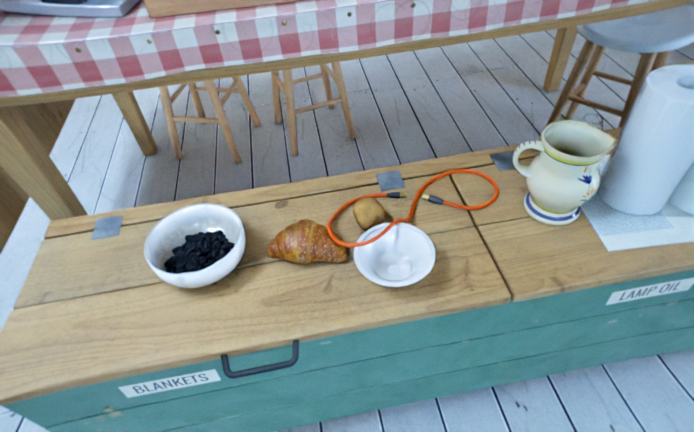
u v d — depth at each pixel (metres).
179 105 2.016
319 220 0.850
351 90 2.020
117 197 1.613
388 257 0.766
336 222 0.843
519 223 0.814
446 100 1.915
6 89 0.786
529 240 0.786
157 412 0.800
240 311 0.721
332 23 0.802
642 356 1.017
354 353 0.779
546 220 0.802
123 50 0.773
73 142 1.866
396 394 0.934
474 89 1.959
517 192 0.869
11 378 0.670
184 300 0.743
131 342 0.696
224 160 1.725
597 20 0.967
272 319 0.707
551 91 1.901
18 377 0.670
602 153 0.695
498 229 0.807
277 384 0.808
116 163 1.751
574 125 0.758
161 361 0.671
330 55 0.914
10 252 1.461
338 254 0.764
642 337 0.942
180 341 0.692
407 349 0.803
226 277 0.770
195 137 1.840
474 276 0.740
